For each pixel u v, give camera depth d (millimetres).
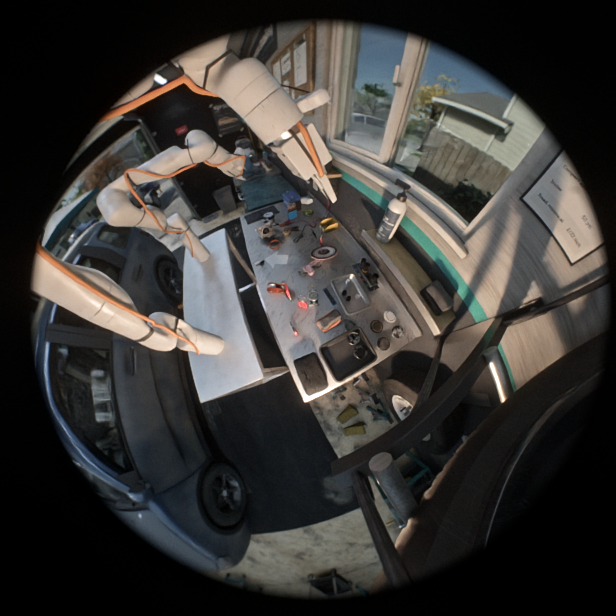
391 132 281
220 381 507
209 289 665
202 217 2286
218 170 1691
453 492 66
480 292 290
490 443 90
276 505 768
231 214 2293
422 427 156
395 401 668
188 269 715
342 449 1076
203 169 1524
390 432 177
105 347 388
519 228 135
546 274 107
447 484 82
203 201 2024
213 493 547
